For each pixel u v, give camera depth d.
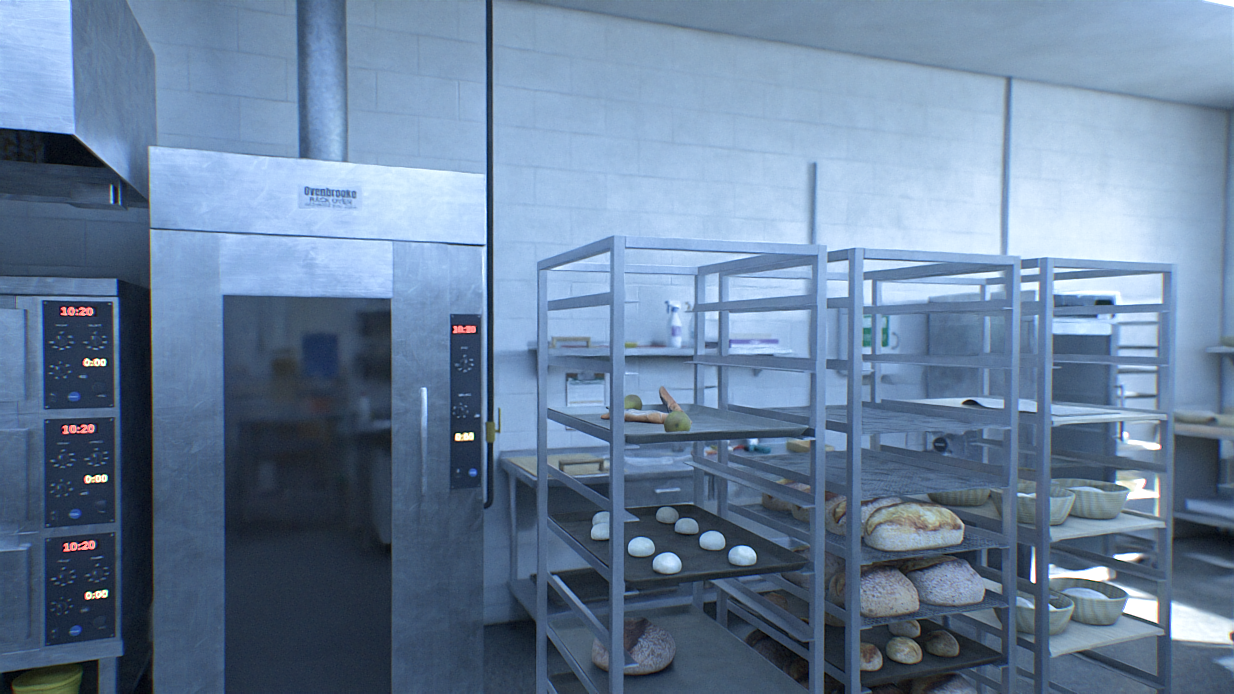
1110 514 2.340
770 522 2.277
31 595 2.618
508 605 4.290
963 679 2.154
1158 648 2.360
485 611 4.244
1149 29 4.667
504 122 4.220
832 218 5.002
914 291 5.255
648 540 1.964
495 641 4.024
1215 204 6.304
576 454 4.281
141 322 3.038
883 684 2.091
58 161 2.868
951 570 2.082
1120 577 5.179
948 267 2.275
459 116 4.133
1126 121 5.925
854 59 5.031
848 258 1.911
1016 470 2.091
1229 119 6.324
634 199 4.505
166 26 3.643
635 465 3.978
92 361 2.632
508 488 4.278
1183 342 6.215
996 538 2.126
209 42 3.707
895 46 4.898
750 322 4.804
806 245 1.816
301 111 3.396
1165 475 2.333
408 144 4.042
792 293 4.908
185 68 3.674
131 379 2.850
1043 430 2.128
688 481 3.909
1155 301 6.091
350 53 3.931
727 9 4.340
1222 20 4.551
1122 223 5.941
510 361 4.264
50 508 2.603
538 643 2.286
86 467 2.635
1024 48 4.948
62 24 1.865
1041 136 5.626
